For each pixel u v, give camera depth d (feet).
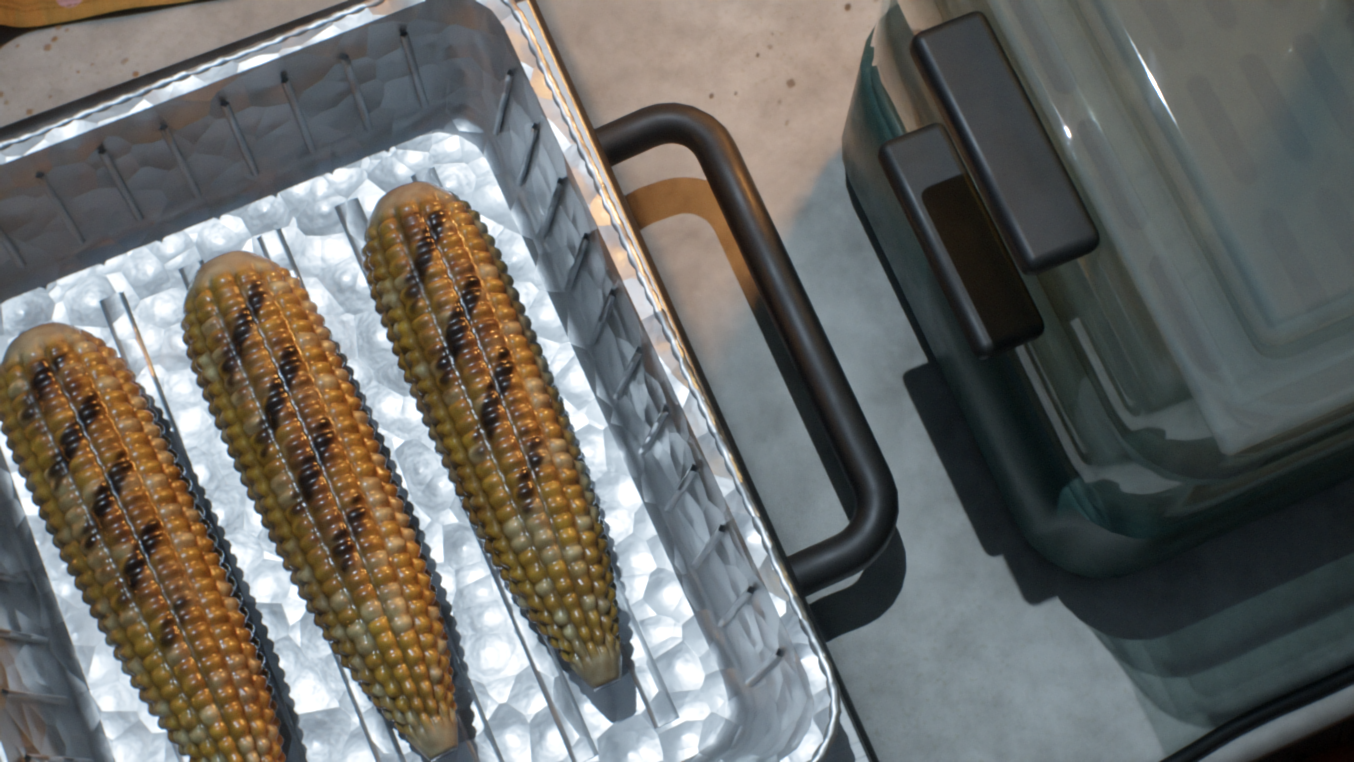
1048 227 1.761
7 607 2.060
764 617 2.010
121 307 2.241
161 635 1.982
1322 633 2.384
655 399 2.099
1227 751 2.341
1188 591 2.394
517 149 2.255
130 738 2.102
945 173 2.041
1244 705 2.355
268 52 2.130
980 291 2.004
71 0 2.567
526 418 2.062
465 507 2.084
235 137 2.202
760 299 2.485
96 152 2.130
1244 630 2.382
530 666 2.140
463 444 2.062
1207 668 2.366
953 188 2.037
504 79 2.212
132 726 2.106
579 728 2.119
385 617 2.006
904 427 2.442
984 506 2.416
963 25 1.817
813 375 2.280
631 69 2.573
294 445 2.034
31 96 2.532
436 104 2.312
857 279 2.498
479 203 2.297
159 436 2.093
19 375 2.062
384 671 2.001
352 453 2.053
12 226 2.171
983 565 2.394
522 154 2.244
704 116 2.372
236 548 2.167
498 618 2.154
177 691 1.977
